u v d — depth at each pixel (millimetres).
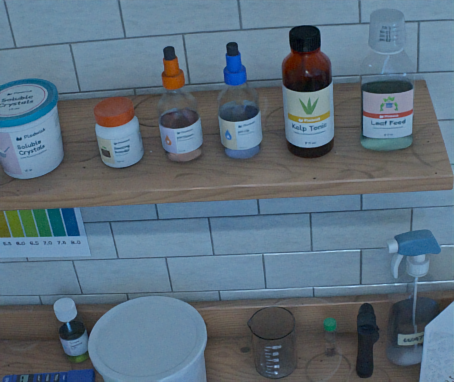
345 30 1036
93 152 1003
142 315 1232
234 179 929
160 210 1229
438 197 1188
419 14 1015
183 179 939
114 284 1328
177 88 914
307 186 914
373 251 1256
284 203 1209
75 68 1091
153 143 1006
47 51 1076
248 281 1307
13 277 1332
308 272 1289
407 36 1035
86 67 1089
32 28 1056
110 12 1037
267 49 1059
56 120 959
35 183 962
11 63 1089
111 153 955
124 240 1269
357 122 999
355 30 1035
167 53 894
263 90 1082
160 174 951
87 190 940
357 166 926
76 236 1268
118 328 1215
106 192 935
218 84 1095
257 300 1323
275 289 1316
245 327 1341
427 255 1168
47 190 948
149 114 1062
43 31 1058
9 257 1304
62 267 1311
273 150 968
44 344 1383
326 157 946
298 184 913
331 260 1271
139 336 1198
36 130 932
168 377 1127
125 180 949
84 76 1097
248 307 1313
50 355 1361
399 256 1146
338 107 1030
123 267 1304
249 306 1314
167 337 1191
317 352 1311
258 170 938
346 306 1301
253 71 1080
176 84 911
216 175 939
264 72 1080
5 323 1370
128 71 1089
